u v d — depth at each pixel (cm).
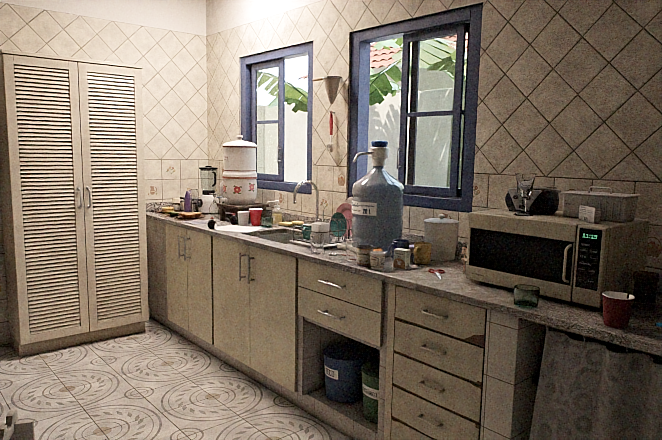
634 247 192.6
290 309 287.4
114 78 373.7
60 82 351.6
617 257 183.7
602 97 215.4
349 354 281.3
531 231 195.2
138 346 382.5
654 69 200.7
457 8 265.6
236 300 330.0
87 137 365.6
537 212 210.8
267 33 386.0
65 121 356.8
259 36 393.8
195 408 292.9
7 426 153.5
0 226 371.2
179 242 377.3
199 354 369.7
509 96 246.2
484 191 259.8
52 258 360.1
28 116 342.3
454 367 207.0
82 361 354.2
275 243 300.6
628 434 165.4
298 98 605.8
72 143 359.9
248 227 359.0
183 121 448.7
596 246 178.0
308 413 289.8
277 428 273.4
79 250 370.4
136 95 383.7
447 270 239.5
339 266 250.5
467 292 202.4
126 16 410.0
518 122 243.8
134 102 384.4
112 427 271.6
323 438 264.7
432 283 215.3
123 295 394.4
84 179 367.4
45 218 355.0
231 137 434.2
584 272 181.6
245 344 325.7
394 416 233.6
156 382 324.5
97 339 392.2
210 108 456.8
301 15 355.4
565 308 183.6
